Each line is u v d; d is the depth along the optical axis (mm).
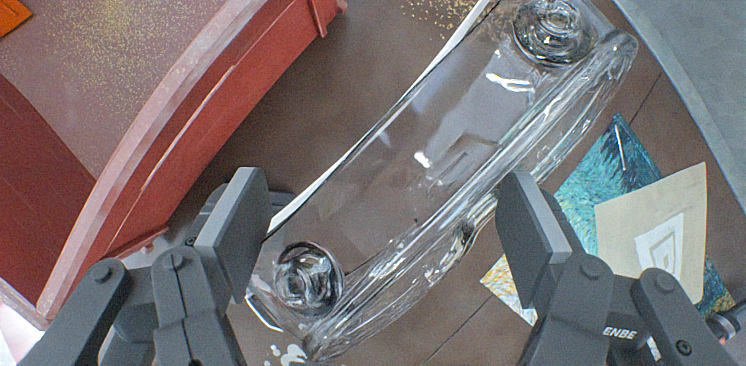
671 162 352
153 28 282
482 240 343
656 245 353
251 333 338
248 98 270
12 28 263
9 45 267
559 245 78
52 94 279
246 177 101
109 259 70
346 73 313
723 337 356
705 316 391
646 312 61
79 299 59
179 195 290
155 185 220
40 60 273
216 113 232
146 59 286
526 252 88
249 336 338
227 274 83
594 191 345
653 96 339
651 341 384
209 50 143
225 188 103
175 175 245
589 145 339
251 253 99
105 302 60
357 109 318
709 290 385
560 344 50
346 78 314
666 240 358
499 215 112
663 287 61
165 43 285
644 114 341
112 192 148
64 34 272
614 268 355
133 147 145
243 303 333
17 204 188
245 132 313
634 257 351
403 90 319
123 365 67
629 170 346
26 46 269
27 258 168
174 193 273
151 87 290
